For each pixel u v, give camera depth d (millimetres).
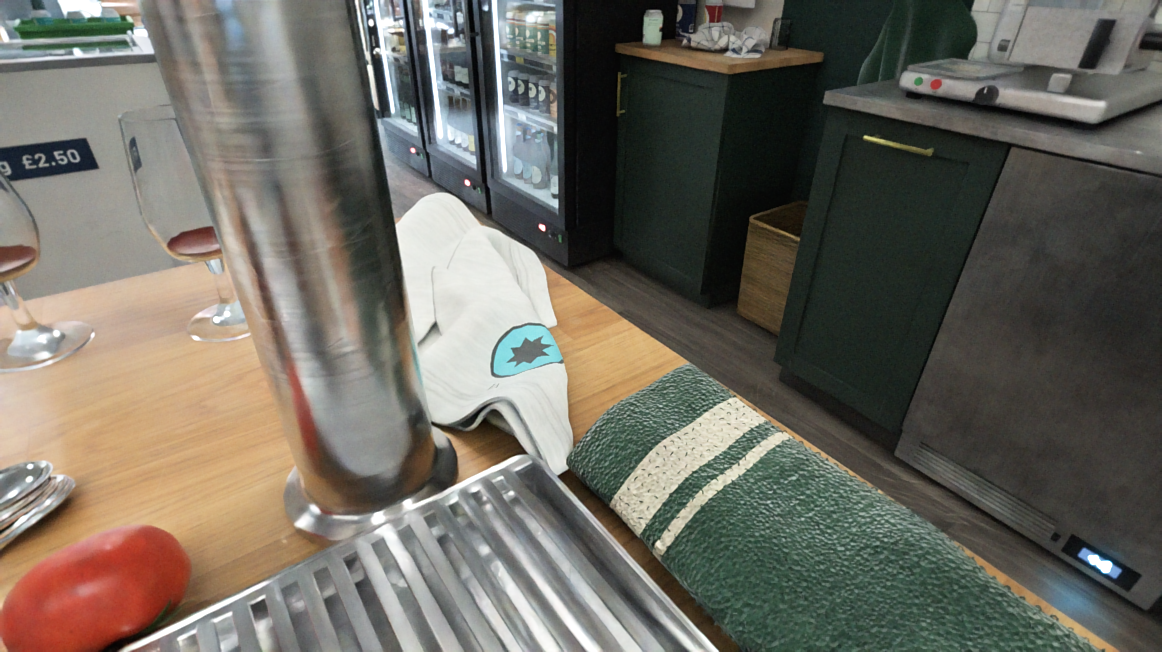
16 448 338
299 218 208
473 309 389
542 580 267
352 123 208
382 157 234
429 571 270
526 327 402
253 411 368
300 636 244
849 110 1425
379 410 263
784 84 2027
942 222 1340
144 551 229
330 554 251
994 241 1248
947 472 1524
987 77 1246
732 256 2287
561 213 2456
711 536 262
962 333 1361
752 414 318
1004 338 1292
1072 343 1191
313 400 249
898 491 1560
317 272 220
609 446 309
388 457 278
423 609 230
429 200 566
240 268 221
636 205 2424
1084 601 1300
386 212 237
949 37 1717
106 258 2226
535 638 221
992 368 1331
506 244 539
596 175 2446
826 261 1616
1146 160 1005
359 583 265
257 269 218
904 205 1397
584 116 2282
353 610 230
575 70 2182
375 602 257
